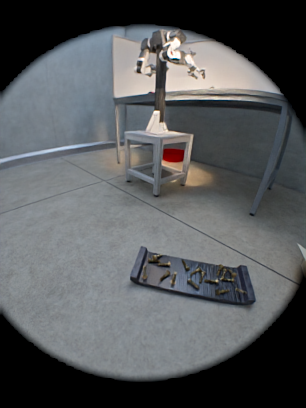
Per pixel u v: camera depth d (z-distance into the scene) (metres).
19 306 0.507
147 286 0.613
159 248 0.803
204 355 0.400
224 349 0.407
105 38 2.133
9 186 1.465
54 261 0.711
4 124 1.785
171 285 0.599
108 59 2.353
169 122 2.401
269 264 0.696
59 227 0.933
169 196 1.311
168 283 0.606
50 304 0.533
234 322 0.483
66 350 0.403
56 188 1.421
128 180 1.550
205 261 0.730
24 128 1.986
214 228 0.948
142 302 0.562
